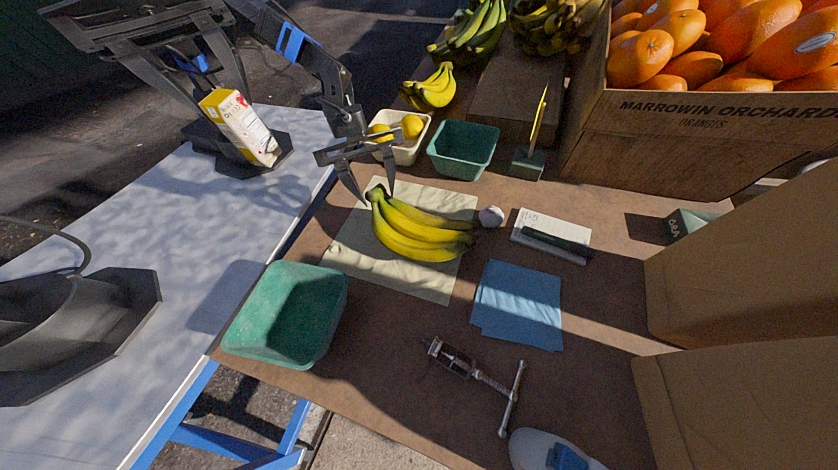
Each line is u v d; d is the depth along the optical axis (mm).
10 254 1485
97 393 429
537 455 257
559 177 610
